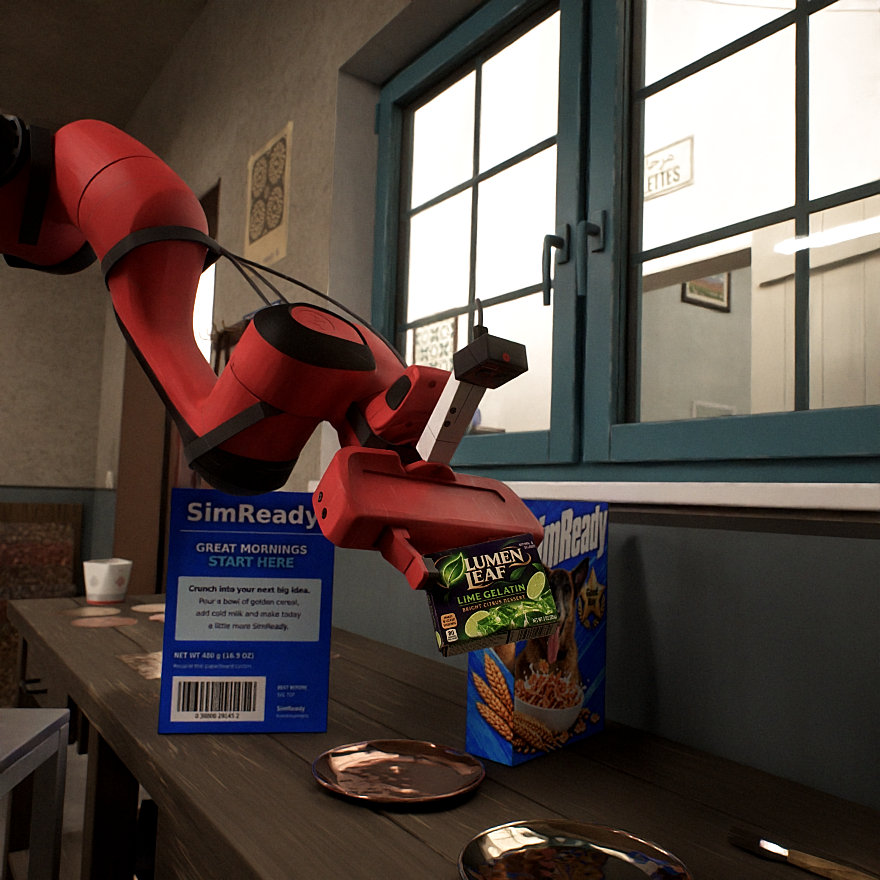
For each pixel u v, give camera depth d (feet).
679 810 2.631
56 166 2.493
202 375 2.470
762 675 3.103
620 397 4.377
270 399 2.158
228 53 9.213
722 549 3.290
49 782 3.174
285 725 3.324
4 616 12.071
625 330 4.421
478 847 2.216
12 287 13.126
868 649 2.776
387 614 5.452
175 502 3.319
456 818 2.500
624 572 3.721
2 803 9.265
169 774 2.807
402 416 2.146
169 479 12.978
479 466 5.380
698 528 3.395
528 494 4.225
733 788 2.849
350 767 2.906
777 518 3.095
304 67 7.314
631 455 4.176
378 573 5.590
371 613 5.633
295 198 7.282
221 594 3.322
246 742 3.189
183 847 2.717
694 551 3.404
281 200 7.546
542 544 3.169
